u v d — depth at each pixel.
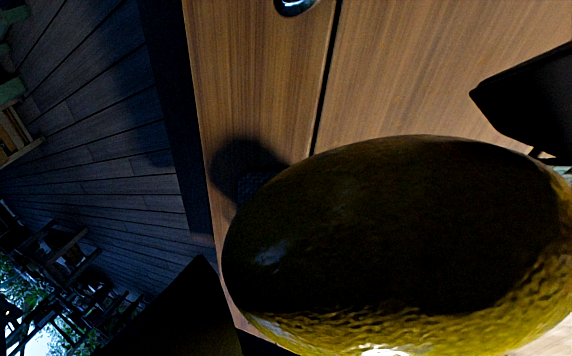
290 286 0.053
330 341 0.052
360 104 0.193
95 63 1.100
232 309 0.573
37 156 2.273
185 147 0.632
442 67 0.157
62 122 1.606
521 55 0.137
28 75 1.487
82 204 2.385
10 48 1.414
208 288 0.078
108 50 1.011
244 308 0.072
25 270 3.055
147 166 1.364
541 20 0.127
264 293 0.060
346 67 0.184
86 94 1.276
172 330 0.056
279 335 0.063
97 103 1.270
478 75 0.151
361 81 0.184
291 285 0.053
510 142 0.160
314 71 0.197
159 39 0.488
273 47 0.203
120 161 1.494
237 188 0.325
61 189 2.468
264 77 0.221
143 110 1.110
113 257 2.931
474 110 0.160
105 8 0.897
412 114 0.179
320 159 0.056
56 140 1.827
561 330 0.211
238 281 0.068
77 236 2.710
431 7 0.145
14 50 1.406
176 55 0.488
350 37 0.173
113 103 1.199
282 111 0.231
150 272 2.484
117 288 3.942
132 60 0.973
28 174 2.812
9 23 1.100
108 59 1.041
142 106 1.098
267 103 0.234
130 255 2.513
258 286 0.061
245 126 0.262
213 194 0.360
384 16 0.158
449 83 0.159
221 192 0.347
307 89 0.208
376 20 0.161
